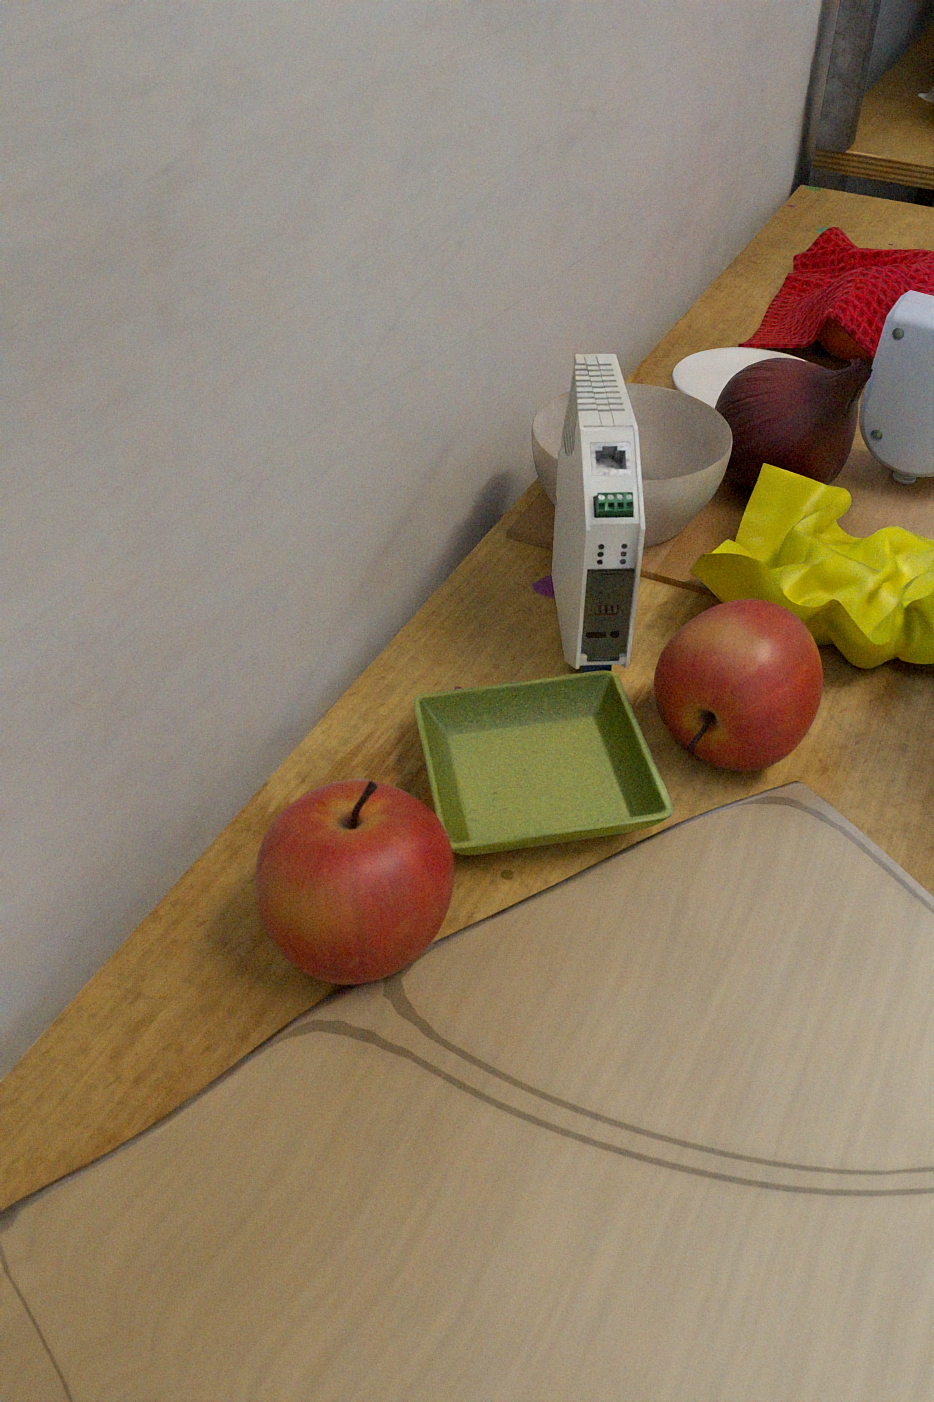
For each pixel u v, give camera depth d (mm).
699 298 828
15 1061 411
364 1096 366
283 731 517
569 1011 388
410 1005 391
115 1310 317
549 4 527
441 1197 340
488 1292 320
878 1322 313
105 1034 386
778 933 411
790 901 421
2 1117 363
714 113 797
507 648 536
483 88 497
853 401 567
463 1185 343
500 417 626
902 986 394
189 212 357
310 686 527
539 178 576
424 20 439
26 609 348
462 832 440
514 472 669
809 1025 383
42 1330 312
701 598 564
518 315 606
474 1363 306
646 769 448
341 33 396
